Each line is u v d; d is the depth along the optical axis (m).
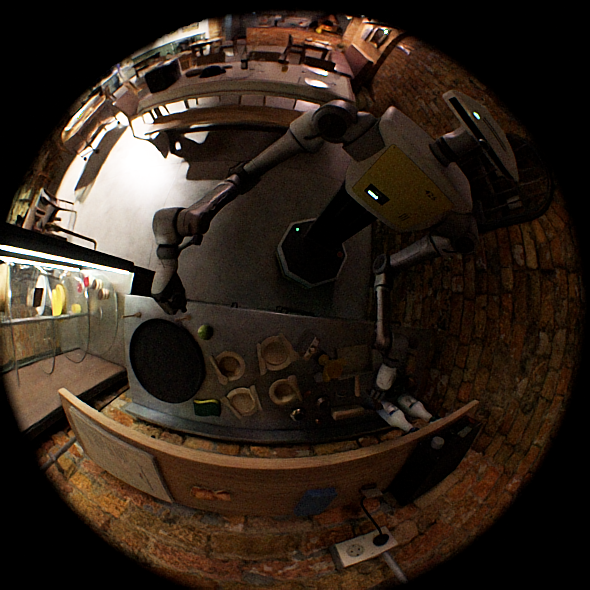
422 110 0.572
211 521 0.201
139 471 0.178
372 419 0.732
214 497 0.207
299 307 1.566
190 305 0.579
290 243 1.272
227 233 1.433
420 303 1.029
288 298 1.546
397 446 0.291
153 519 0.120
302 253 1.290
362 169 0.340
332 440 0.667
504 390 0.324
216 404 0.580
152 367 0.552
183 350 0.575
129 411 0.470
